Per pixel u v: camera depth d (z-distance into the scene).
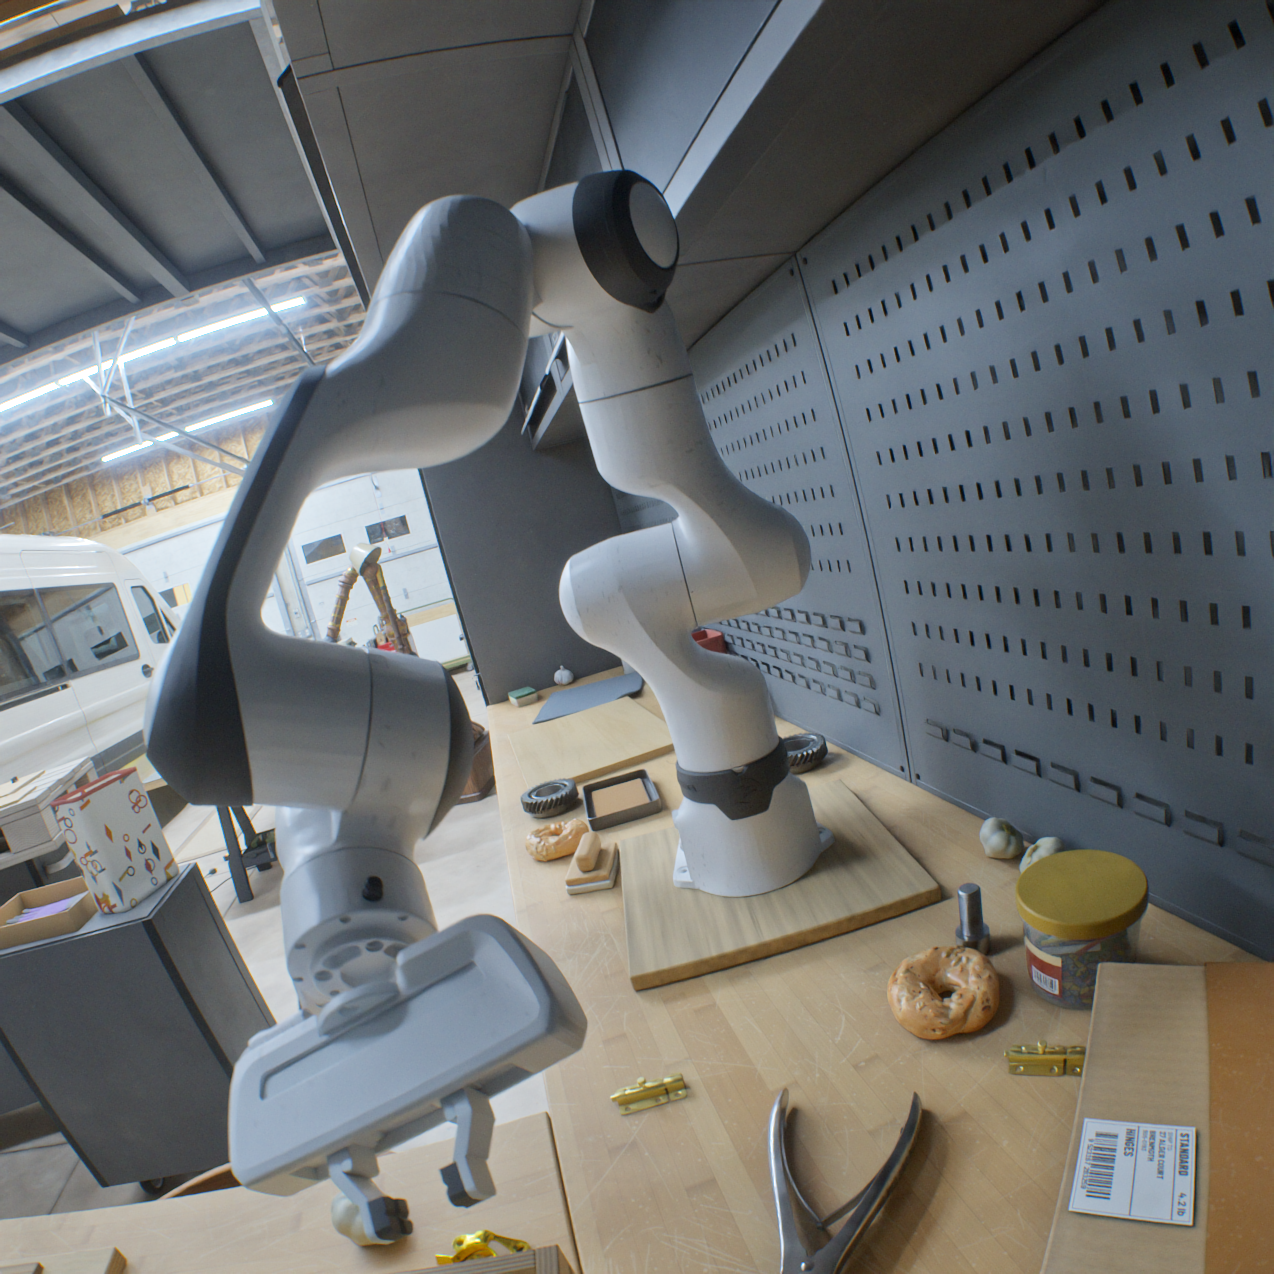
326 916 0.327
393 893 0.352
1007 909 0.584
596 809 1.063
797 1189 0.357
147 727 0.303
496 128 0.832
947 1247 0.300
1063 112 0.369
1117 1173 0.216
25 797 1.617
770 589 0.670
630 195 0.443
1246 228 0.290
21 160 1.030
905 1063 0.450
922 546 0.724
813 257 0.730
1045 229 0.430
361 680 0.355
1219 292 0.324
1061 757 0.596
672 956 0.637
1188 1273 0.164
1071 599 0.536
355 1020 0.307
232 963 1.573
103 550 5.328
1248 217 0.286
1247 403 0.333
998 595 0.738
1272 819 0.383
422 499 9.303
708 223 0.623
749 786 0.695
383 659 0.377
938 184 0.510
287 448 0.346
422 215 0.406
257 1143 0.271
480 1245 0.357
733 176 0.525
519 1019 0.283
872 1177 0.364
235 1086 0.297
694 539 0.654
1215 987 0.285
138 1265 0.351
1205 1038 0.261
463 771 0.395
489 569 2.023
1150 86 0.302
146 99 1.053
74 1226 0.383
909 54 0.364
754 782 0.695
